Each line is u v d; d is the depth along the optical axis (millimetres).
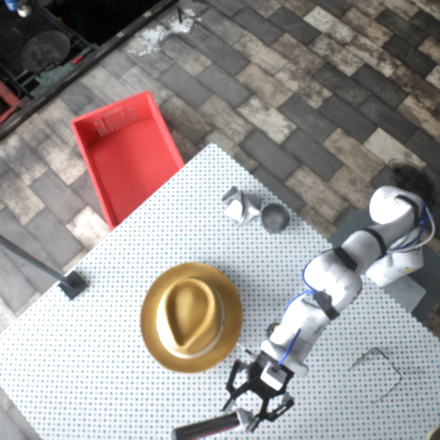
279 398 1074
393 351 1105
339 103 2251
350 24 2434
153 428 1055
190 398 1078
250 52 2374
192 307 1048
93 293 1173
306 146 2167
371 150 2154
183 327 1041
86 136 2135
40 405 1076
